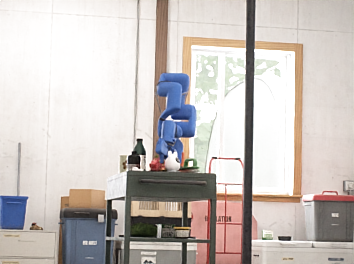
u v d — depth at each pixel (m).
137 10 10.070
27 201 9.701
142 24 10.087
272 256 9.433
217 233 9.979
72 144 9.837
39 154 9.765
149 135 9.994
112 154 9.904
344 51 10.480
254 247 9.687
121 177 5.753
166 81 6.118
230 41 10.231
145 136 9.985
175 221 9.311
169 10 10.155
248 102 7.701
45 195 9.740
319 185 10.289
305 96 10.350
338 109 10.406
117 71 9.992
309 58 10.397
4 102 9.747
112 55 9.998
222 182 10.206
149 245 9.221
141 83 10.028
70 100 9.874
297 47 10.364
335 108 10.401
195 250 9.315
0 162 9.686
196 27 10.193
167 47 10.115
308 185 10.266
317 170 10.300
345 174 10.355
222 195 10.065
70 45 9.925
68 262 9.070
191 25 10.185
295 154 10.251
